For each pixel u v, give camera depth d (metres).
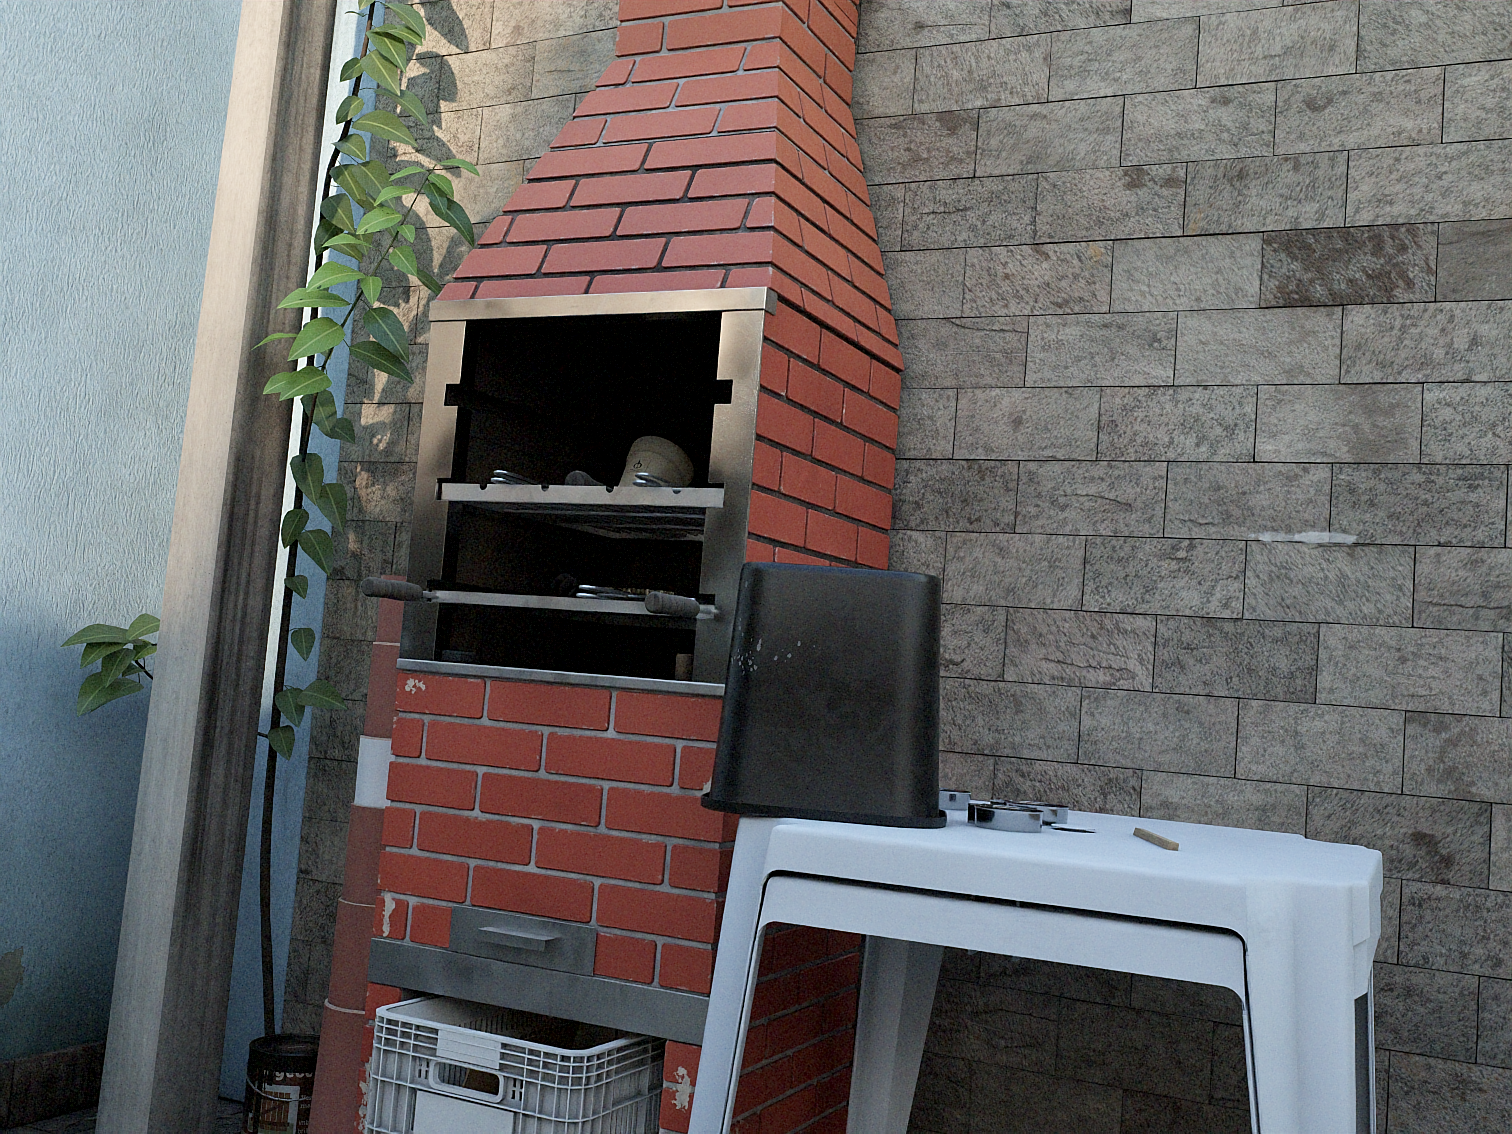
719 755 1.870
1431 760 2.246
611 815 2.155
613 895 2.140
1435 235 2.320
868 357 2.494
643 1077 2.164
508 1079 2.063
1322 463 2.359
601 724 2.178
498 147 3.089
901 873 1.647
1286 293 2.403
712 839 2.085
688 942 2.090
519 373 2.489
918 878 1.639
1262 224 2.431
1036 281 2.582
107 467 3.007
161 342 3.117
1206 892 1.526
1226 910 1.515
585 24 3.029
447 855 2.271
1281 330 2.404
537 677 2.226
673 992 2.084
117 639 2.874
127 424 3.047
